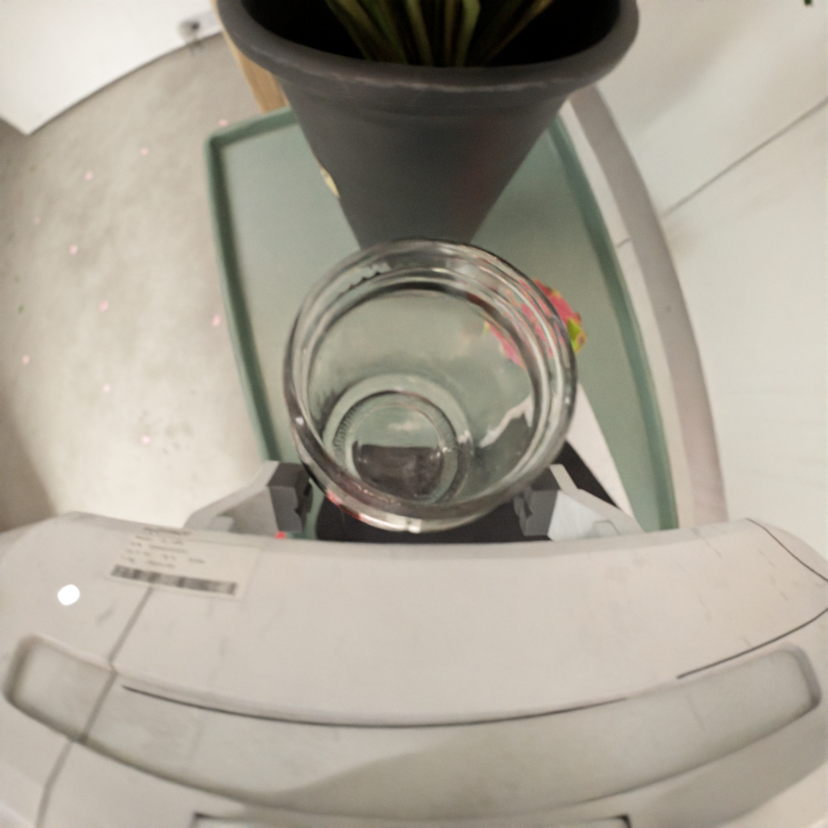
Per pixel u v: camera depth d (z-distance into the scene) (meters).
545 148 0.447
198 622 0.055
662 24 0.250
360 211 0.263
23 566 0.055
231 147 0.423
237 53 0.372
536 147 0.447
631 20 0.112
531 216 0.445
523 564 0.072
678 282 0.402
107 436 1.155
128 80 1.152
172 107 1.169
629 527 0.093
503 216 0.443
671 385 0.474
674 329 0.435
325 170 0.229
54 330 1.140
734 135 0.248
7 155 1.103
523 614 0.061
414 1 0.106
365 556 0.074
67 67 0.895
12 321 1.122
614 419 0.450
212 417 1.182
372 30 0.120
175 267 1.175
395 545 0.079
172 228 1.173
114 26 0.849
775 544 0.069
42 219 1.130
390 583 0.068
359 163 0.187
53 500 1.134
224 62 1.181
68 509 1.139
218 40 1.178
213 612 0.057
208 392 1.182
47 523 0.069
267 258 0.427
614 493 0.449
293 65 0.105
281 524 0.115
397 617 0.061
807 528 0.275
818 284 0.223
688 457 0.465
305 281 0.429
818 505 0.260
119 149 1.155
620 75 0.349
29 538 0.063
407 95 0.112
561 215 0.448
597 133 0.441
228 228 0.420
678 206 0.361
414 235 0.285
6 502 1.114
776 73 0.172
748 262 0.293
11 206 1.114
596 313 0.449
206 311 1.182
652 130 0.347
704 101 0.261
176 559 0.067
